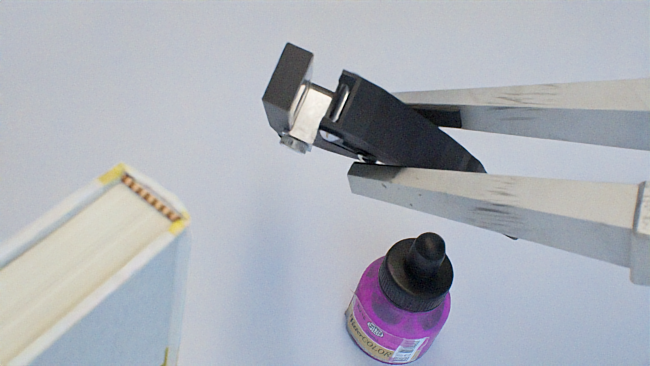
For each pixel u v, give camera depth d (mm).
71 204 193
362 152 318
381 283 422
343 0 628
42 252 187
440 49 616
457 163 328
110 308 186
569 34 656
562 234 275
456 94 329
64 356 181
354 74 279
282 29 596
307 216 500
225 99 544
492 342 473
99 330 189
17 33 543
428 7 643
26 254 186
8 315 177
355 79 280
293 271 475
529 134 322
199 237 476
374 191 308
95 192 197
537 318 489
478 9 654
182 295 224
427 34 624
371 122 282
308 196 510
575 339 485
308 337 452
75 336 180
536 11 666
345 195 516
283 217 496
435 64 605
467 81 601
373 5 632
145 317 208
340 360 447
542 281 506
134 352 217
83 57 542
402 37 616
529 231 282
